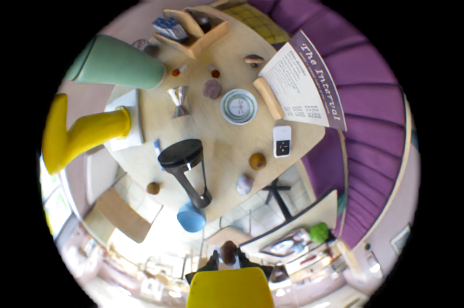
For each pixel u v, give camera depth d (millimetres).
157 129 291
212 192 399
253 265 138
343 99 358
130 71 101
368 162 399
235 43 186
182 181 260
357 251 934
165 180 372
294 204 1483
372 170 381
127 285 2652
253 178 379
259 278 95
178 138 309
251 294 68
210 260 162
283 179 1270
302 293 3270
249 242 591
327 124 132
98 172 607
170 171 233
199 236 1754
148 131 291
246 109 274
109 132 186
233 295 69
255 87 249
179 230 1678
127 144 286
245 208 1451
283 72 143
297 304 2710
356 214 756
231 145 327
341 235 1463
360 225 691
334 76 296
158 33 109
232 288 81
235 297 66
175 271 3383
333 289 1986
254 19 195
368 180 445
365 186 501
